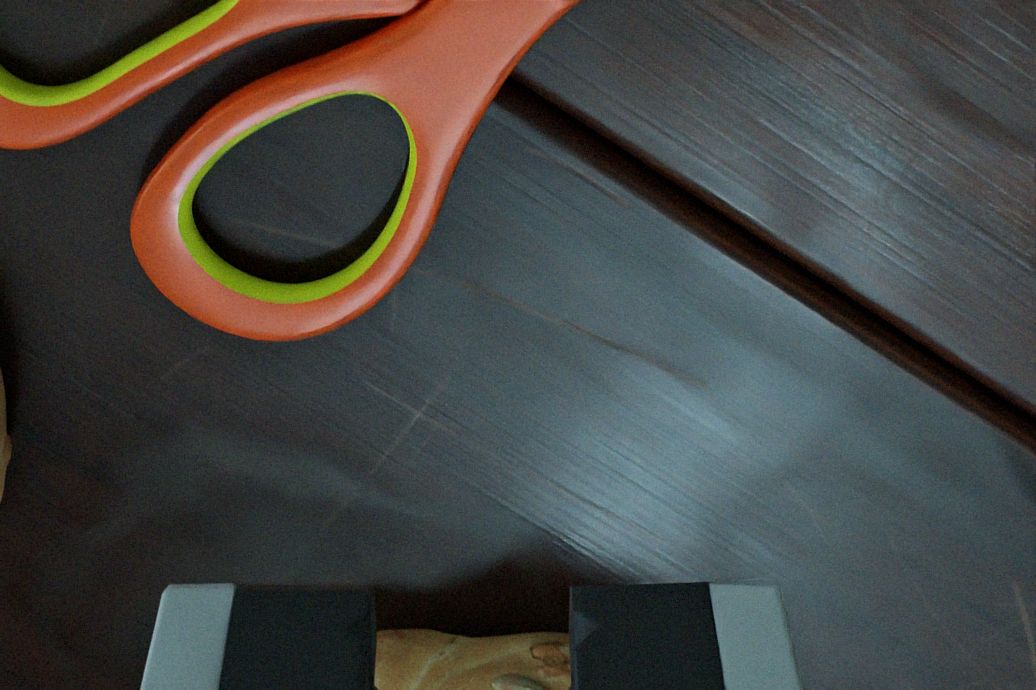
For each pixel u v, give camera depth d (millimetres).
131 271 344
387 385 348
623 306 338
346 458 355
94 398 355
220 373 350
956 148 322
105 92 324
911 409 341
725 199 329
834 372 339
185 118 332
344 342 346
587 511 354
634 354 342
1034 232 326
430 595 364
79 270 345
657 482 351
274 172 335
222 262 337
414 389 348
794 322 336
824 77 319
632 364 342
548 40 321
